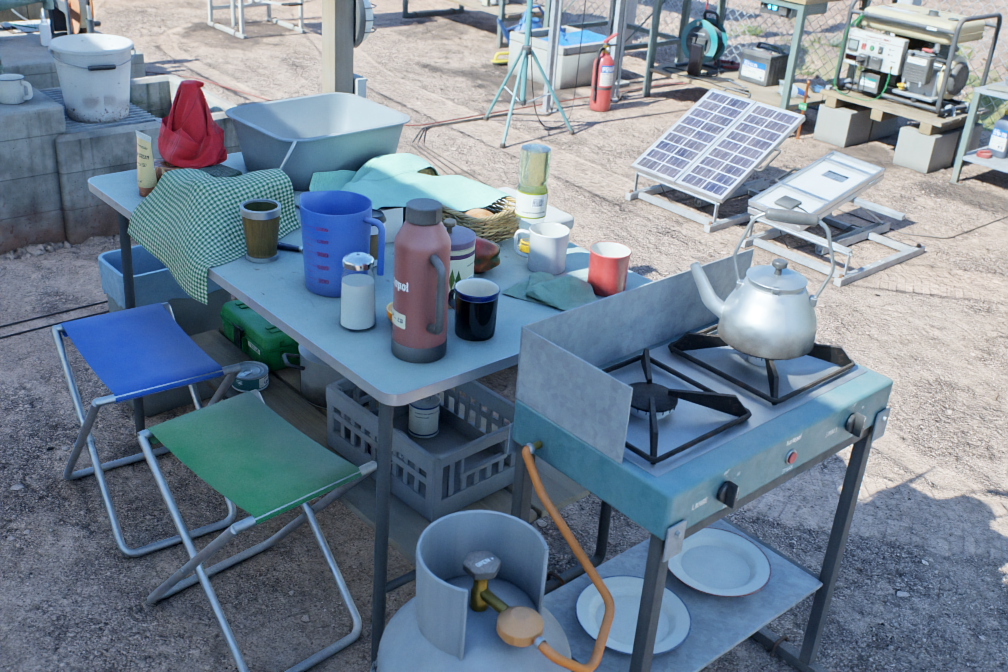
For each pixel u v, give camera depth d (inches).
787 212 70.70
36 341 126.69
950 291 158.45
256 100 224.29
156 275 106.95
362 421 87.38
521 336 67.19
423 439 94.13
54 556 93.09
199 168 98.49
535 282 82.43
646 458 62.87
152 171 93.75
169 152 98.23
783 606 79.83
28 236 148.22
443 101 233.32
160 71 239.91
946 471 114.76
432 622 60.99
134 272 112.80
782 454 67.67
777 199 166.63
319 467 79.26
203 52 258.29
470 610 63.46
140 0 308.49
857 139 224.45
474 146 206.06
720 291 80.31
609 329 72.95
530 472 67.47
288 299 78.31
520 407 68.97
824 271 160.85
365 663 84.34
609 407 62.62
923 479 113.04
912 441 119.81
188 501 101.25
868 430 75.88
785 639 88.72
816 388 72.78
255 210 84.21
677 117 234.63
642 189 186.58
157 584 90.81
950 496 110.55
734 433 66.88
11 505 98.90
